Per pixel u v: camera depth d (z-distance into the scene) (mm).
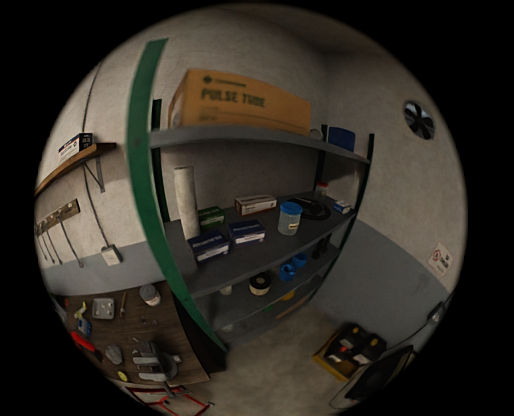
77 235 290
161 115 369
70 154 115
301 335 1081
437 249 242
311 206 691
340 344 690
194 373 272
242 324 798
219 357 853
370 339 546
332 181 970
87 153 154
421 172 330
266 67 435
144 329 391
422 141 241
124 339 279
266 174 766
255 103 225
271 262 423
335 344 879
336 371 512
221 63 344
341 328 1003
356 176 783
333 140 625
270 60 412
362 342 621
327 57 457
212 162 585
